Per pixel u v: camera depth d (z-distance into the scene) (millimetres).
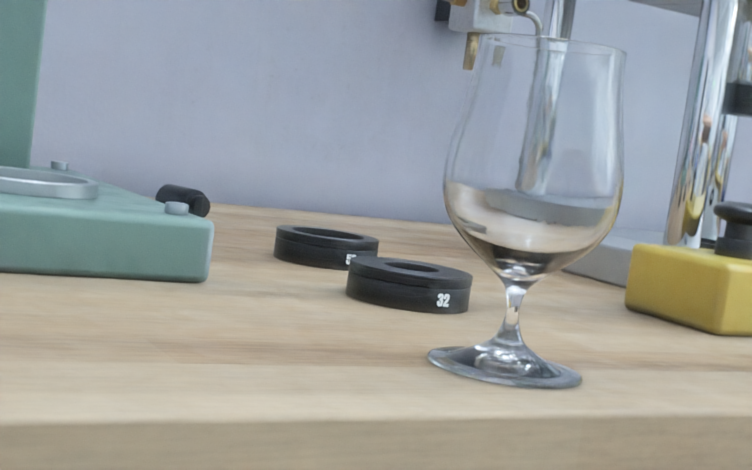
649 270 747
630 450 457
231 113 1161
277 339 500
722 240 748
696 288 712
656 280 741
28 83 748
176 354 443
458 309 643
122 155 1111
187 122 1139
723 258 727
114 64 1094
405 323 588
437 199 1299
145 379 397
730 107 975
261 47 1166
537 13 1330
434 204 1298
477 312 660
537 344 580
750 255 741
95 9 1078
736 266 697
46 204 587
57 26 1063
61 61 1069
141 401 368
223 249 788
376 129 1247
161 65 1117
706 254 741
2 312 477
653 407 467
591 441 446
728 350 648
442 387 450
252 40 1160
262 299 601
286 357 466
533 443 431
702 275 708
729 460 486
